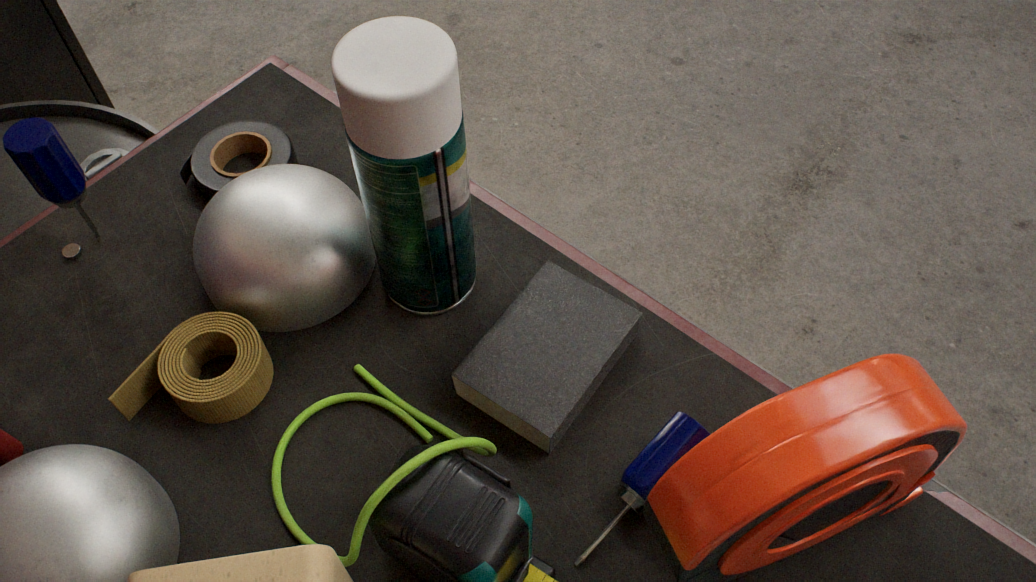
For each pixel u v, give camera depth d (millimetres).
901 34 2234
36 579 397
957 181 1948
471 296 552
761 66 2166
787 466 336
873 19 2268
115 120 1050
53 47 1153
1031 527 1498
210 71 2166
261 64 683
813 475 332
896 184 1944
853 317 1744
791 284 1791
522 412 479
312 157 621
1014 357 1690
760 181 1950
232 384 486
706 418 503
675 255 1834
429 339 534
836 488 347
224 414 496
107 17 2288
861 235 1862
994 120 2057
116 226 586
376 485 481
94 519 415
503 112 2078
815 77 2143
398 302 539
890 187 1939
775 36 2230
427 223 466
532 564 442
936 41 2218
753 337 1719
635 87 2125
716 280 1797
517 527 389
